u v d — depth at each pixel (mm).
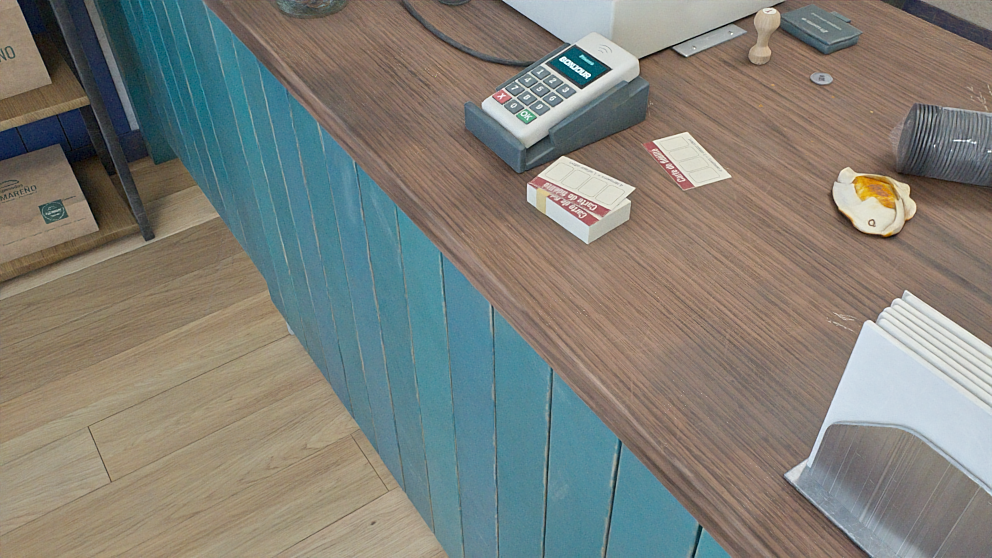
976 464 501
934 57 1039
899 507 561
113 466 1724
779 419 667
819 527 602
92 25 2179
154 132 2371
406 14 1143
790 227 826
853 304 753
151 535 1613
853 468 583
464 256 819
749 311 749
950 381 495
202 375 1886
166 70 1879
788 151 912
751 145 921
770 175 884
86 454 1744
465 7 1154
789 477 626
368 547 1586
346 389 1598
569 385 739
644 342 726
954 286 766
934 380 501
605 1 975
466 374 1010
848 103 974
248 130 1430
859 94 986
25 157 2204
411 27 1118
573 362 715
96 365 1911
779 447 649
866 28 1092
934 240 809
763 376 698
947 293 760
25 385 1875
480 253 808
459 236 826
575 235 824
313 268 1435
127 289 2080
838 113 960
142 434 1778
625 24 994
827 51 1045
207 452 1742
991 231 817
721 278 779
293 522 1626
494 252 809
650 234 823
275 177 1405
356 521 1625
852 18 1111
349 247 1206
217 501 1661
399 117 972
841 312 746
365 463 1715
